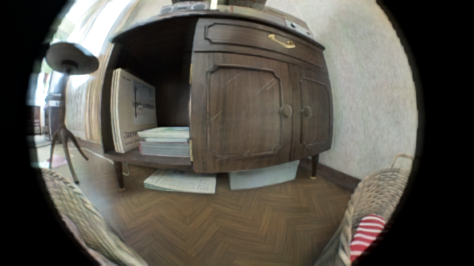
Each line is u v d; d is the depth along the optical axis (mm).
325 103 291
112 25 347
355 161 191
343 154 259
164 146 301
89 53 153
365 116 165
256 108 253
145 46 306
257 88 252
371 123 137
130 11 372
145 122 443
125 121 296
